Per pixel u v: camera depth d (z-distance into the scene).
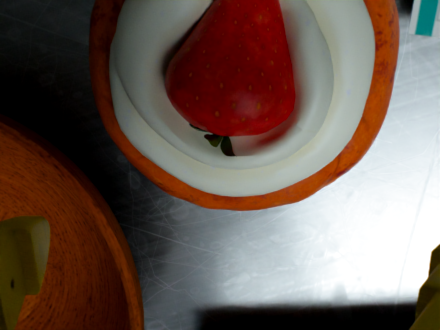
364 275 0.232
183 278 0.236
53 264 0.228
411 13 0.214
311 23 0.151
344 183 0.226
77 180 0.177
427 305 0.088
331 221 0.229
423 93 0.219
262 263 0.233
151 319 0.240
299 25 0.151
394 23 0.171
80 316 0.224
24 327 0.234
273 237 0.231
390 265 0.230
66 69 0.225
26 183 0.217
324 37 0.153
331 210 0.228
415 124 0.221
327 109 0.155
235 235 0.232
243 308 0.237
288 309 0.236
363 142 0.174
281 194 0.177
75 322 0.225
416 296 0.232
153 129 0.163
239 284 0.235
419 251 0.229
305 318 0.236
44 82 0.226
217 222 0.232
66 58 0.224
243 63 0.146
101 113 0.178
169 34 0.154
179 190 0.177
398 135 0.222
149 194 0.231
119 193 0.232
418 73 0.218
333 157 0.166
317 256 0.232
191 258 0.235
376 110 0.173
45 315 0.231
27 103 0.228
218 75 0.145
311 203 0.228
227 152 0.157
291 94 0.153
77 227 0.215
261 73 0.146
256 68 0.146
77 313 0.224
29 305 0.233
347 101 0.159
